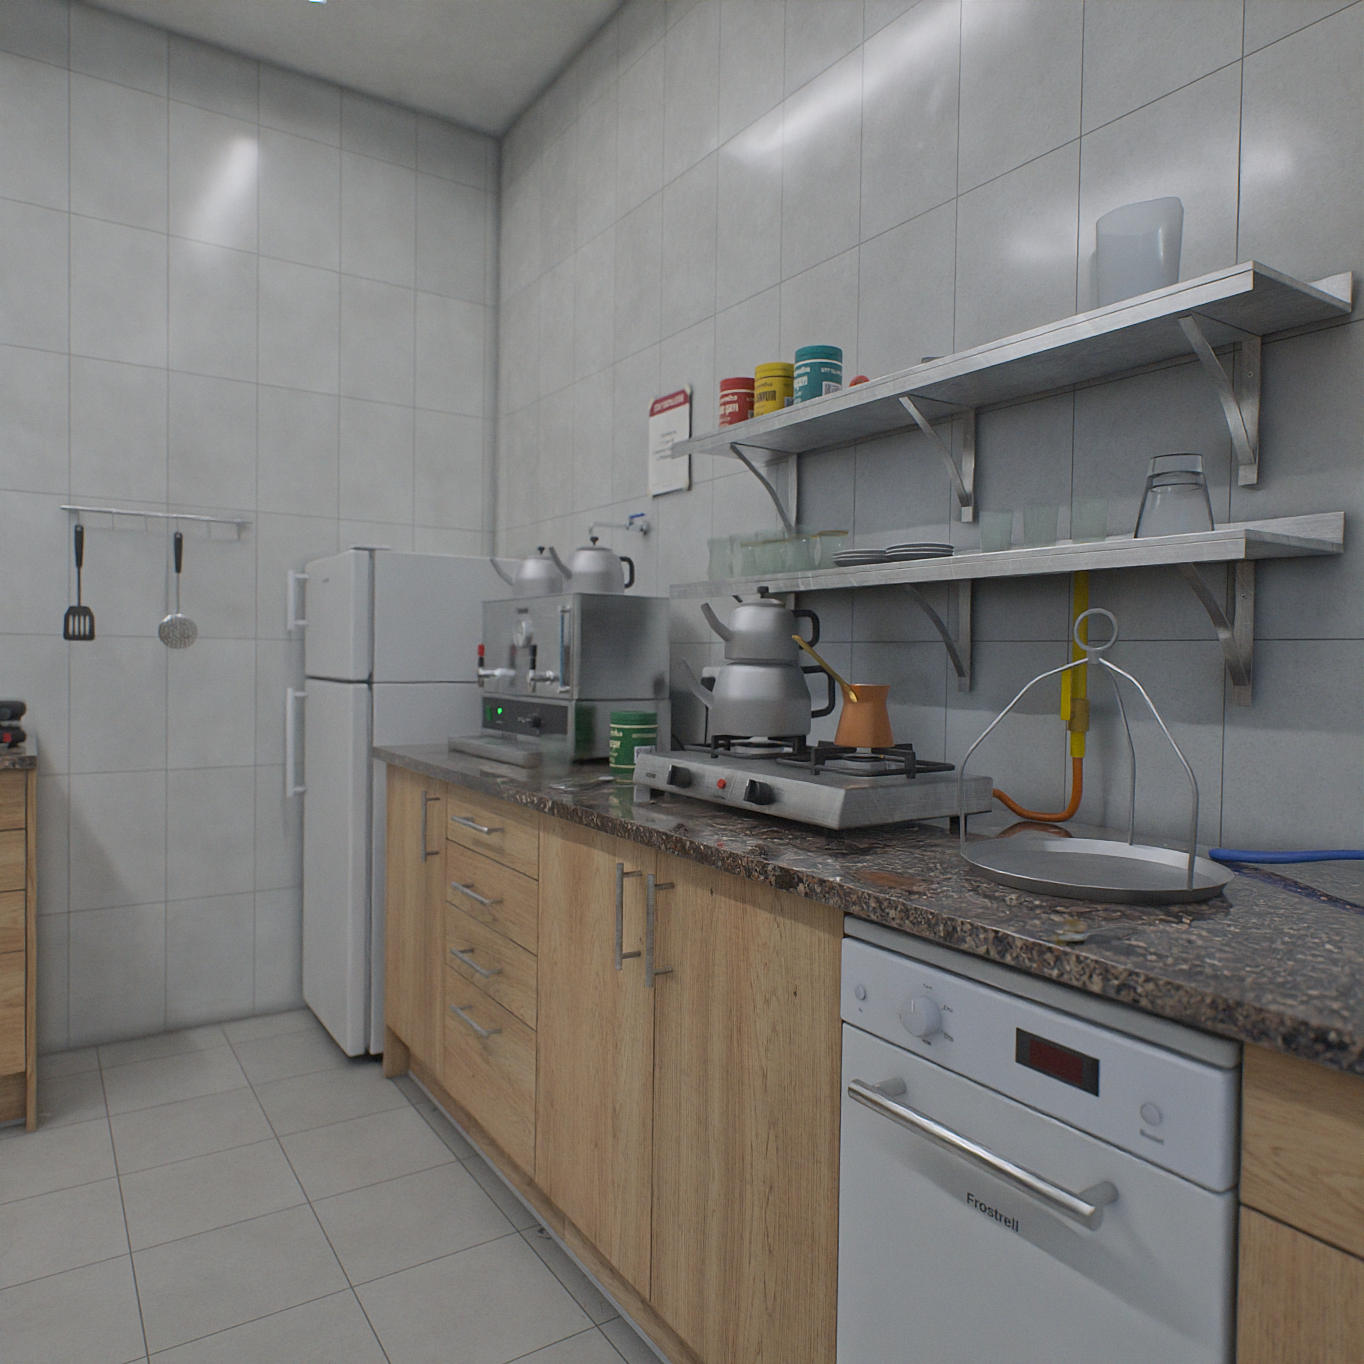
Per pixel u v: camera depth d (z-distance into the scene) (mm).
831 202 2055
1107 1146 880
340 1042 2792
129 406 2901
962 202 1766
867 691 1545
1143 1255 851
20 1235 1956
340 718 2796
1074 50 1577
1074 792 1524
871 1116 1125
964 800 1504
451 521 3448
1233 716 1368
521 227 3353
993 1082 978
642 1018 1563
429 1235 1974
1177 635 1434
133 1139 2343
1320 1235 742
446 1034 2300
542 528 3215
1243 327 1294
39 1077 2673
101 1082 2647
